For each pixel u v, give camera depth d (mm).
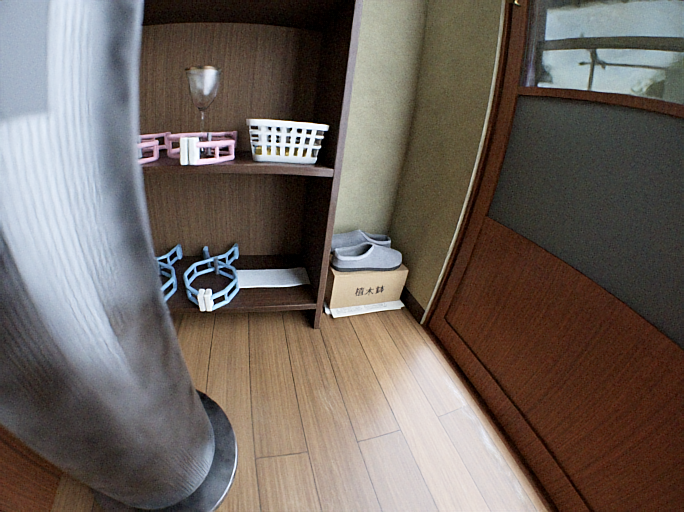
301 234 890
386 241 878
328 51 531
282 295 700
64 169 93
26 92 59
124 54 111
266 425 454
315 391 545
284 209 831
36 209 82
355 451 421
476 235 584
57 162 89
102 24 81
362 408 513
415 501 325
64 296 106
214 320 707
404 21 612
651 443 139
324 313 801
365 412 504
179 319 684
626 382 213
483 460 385
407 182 852
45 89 67
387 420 487
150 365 189
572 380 315
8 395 80
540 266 408
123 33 102
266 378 561
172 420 223
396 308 845
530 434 370
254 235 850
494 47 413
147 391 184
